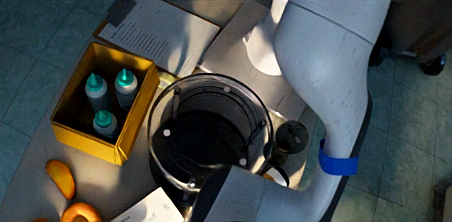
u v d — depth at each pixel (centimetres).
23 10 179.3
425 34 188.9
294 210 43.3
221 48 100.7
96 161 83.3
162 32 100.3
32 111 159.1
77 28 181.5
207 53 99.2
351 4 32.1
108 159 75.7
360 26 33.0
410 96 210.6
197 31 102.7
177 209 83.1
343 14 32.5
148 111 90.9
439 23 169.6
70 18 183.1
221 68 98.2
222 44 101.3
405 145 195.3
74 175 80.8
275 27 85.7
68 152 82.5
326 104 36.9
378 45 191.5
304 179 174.6
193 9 106.2
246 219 38.0
